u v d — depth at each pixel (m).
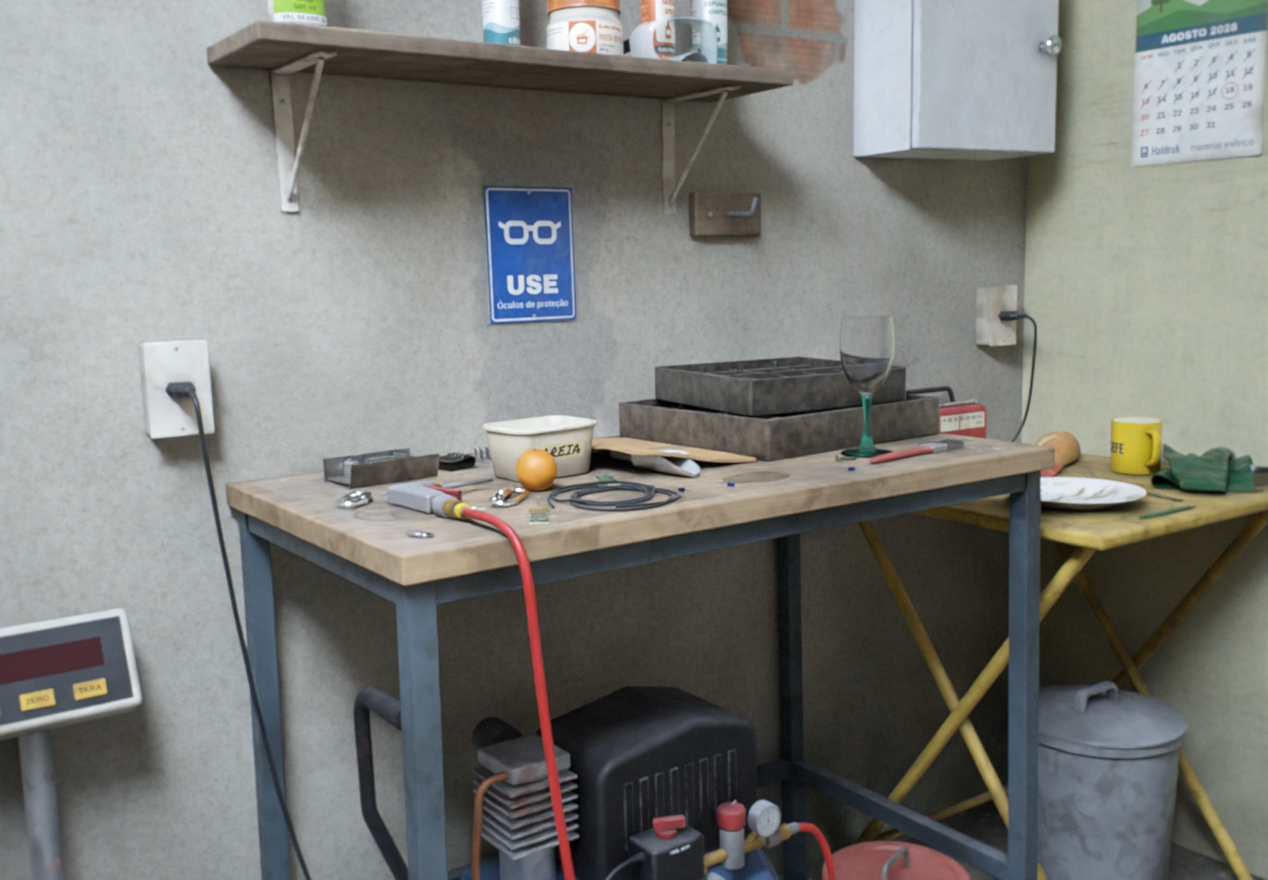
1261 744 2.180
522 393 1.837
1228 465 2.019
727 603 2.113
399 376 1.721
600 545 1.280
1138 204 2.263
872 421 1.756
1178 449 2.248
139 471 1.537
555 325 1.859
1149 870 2.001
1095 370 2.370
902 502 1.565
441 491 1.398
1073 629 2.473
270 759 1.493
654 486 1.436
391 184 1.687
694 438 1.750
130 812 1.573
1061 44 2.361
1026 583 1.720
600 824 1.522
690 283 1.999
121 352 1.511
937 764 2.471
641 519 1.307
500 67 1.590
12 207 1.429
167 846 1.604
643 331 1.954
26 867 1.509
